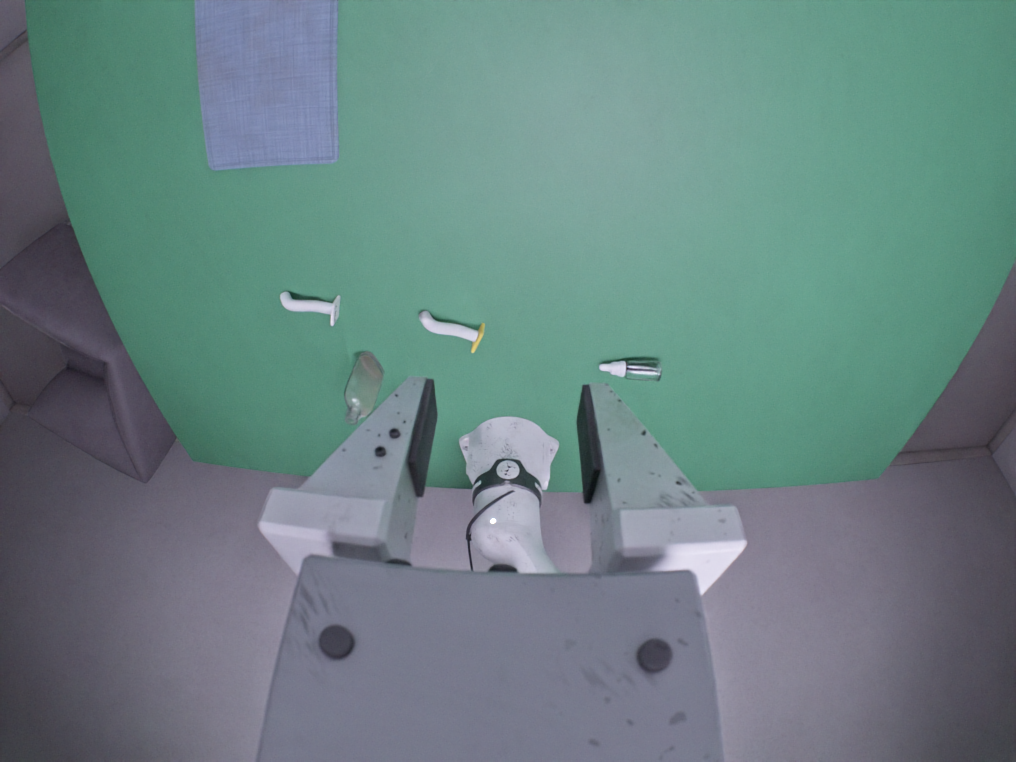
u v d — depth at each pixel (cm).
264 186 52.1
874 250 53.7
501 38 40.5
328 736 5.2
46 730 76.7
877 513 186.0
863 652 131.3
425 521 189.0
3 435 192.6
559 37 40.2
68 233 98.7
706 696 5.8
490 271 61.2
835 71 37.6
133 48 35.2
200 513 179.6
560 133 48.1
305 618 6.7
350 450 10.8
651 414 79.1
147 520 171.2
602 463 11.0
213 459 95.0
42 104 36.0
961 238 48.8
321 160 49.8
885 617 141.3
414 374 74.3
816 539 178.5
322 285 62.9
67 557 144.0
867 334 64.5
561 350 70.1
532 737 5.4
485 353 70.9
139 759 87.6
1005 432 197.0
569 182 52.3
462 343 69.7
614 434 11.6
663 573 7.6
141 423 112.8
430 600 7.2
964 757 74.1
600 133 47.8
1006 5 19.3
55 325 80.8
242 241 57.5
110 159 45.8
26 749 63.9
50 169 109.6
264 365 73.9
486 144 49.3
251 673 128.7
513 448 76.3
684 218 54.4
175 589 148.3
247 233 56.7
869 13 30.7
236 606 148.7
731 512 8.9
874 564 163.5
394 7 37.7
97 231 53.8
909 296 58.2
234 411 82.6
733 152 47.6
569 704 5.8
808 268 57.5
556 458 87.9
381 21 38.7
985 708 87.2
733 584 165.3
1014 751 60.0
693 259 58.4
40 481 173.1
